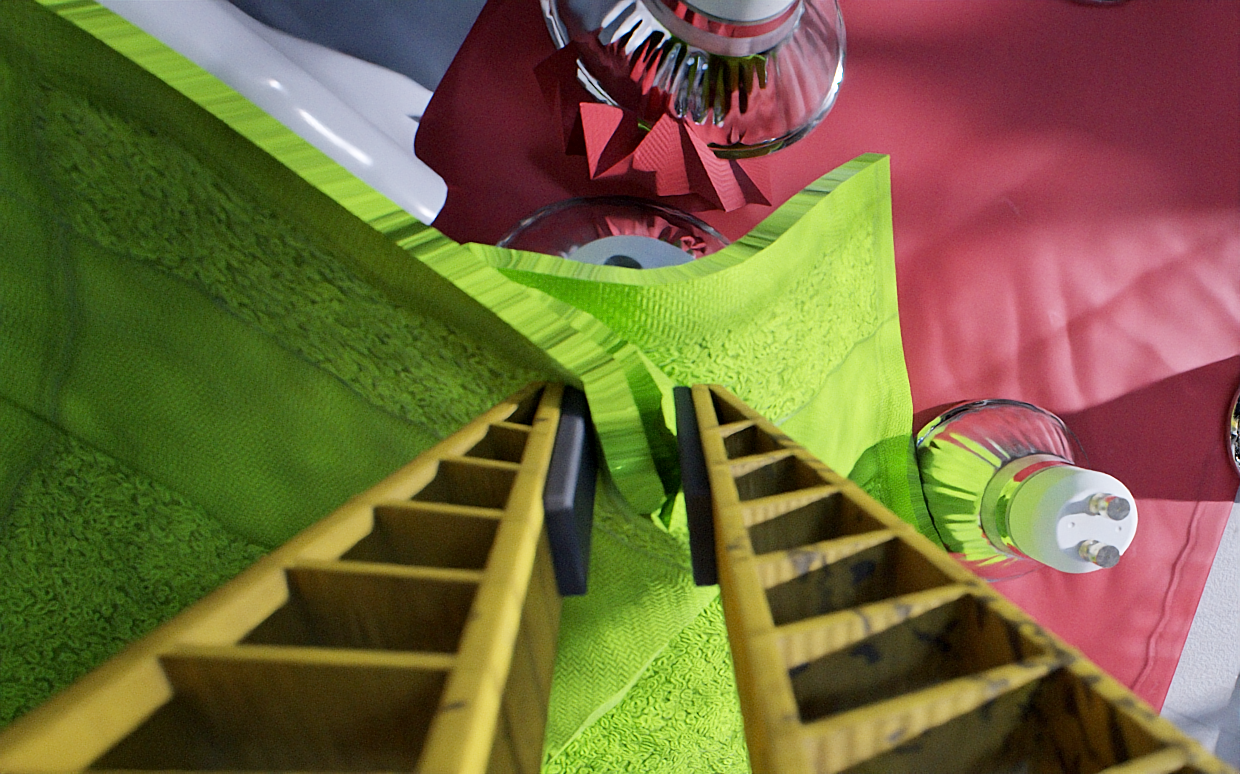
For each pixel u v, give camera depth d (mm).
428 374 94
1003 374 187
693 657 151
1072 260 186
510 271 92
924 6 159
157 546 118
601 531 107
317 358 100
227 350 103
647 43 128
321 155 79
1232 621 238
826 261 126
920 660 56
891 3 157
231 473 114
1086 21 172
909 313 175
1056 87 174
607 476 84
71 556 119
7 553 119
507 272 92
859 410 165
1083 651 219
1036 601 208
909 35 160
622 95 139
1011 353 187
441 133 137
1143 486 211
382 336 92
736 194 154
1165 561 221
